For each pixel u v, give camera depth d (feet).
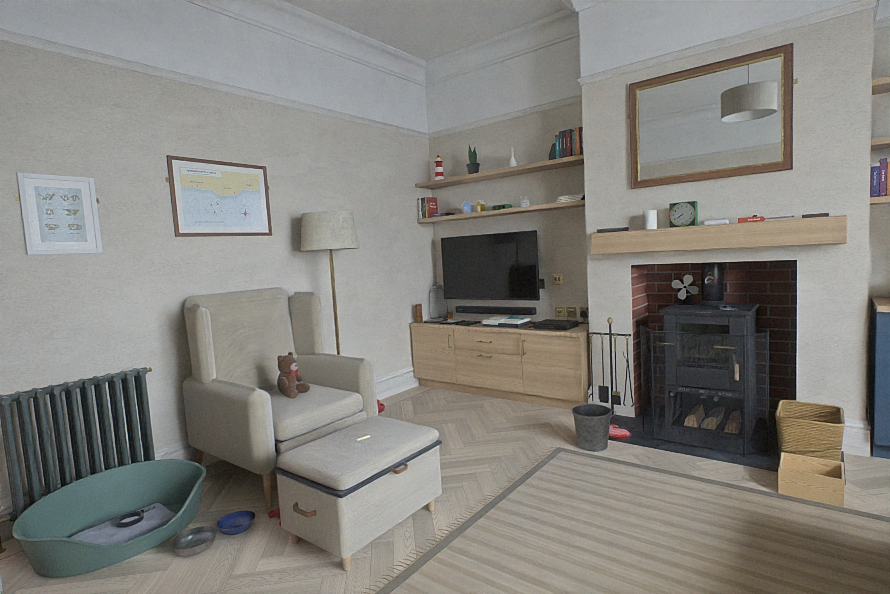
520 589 5.639
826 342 8.693
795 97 8.596
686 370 9.112
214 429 8.410
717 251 9.585
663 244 9.712
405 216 14.329
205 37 9.696
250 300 9.967
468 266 14.085
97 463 7.854
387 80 13.698
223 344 9.405
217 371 9.288
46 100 7.735
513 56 13.035
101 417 8.021
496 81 13.470
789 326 9.981
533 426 10.818
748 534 6.430
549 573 5.887
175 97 9.260
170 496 8.159
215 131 9.870
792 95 8.560
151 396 8.976
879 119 8.836
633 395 10.889
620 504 7.349
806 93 8.498
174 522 7.073
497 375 12.724
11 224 7.416
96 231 8.229
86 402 7.771
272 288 10.487
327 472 6.113
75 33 8.025
